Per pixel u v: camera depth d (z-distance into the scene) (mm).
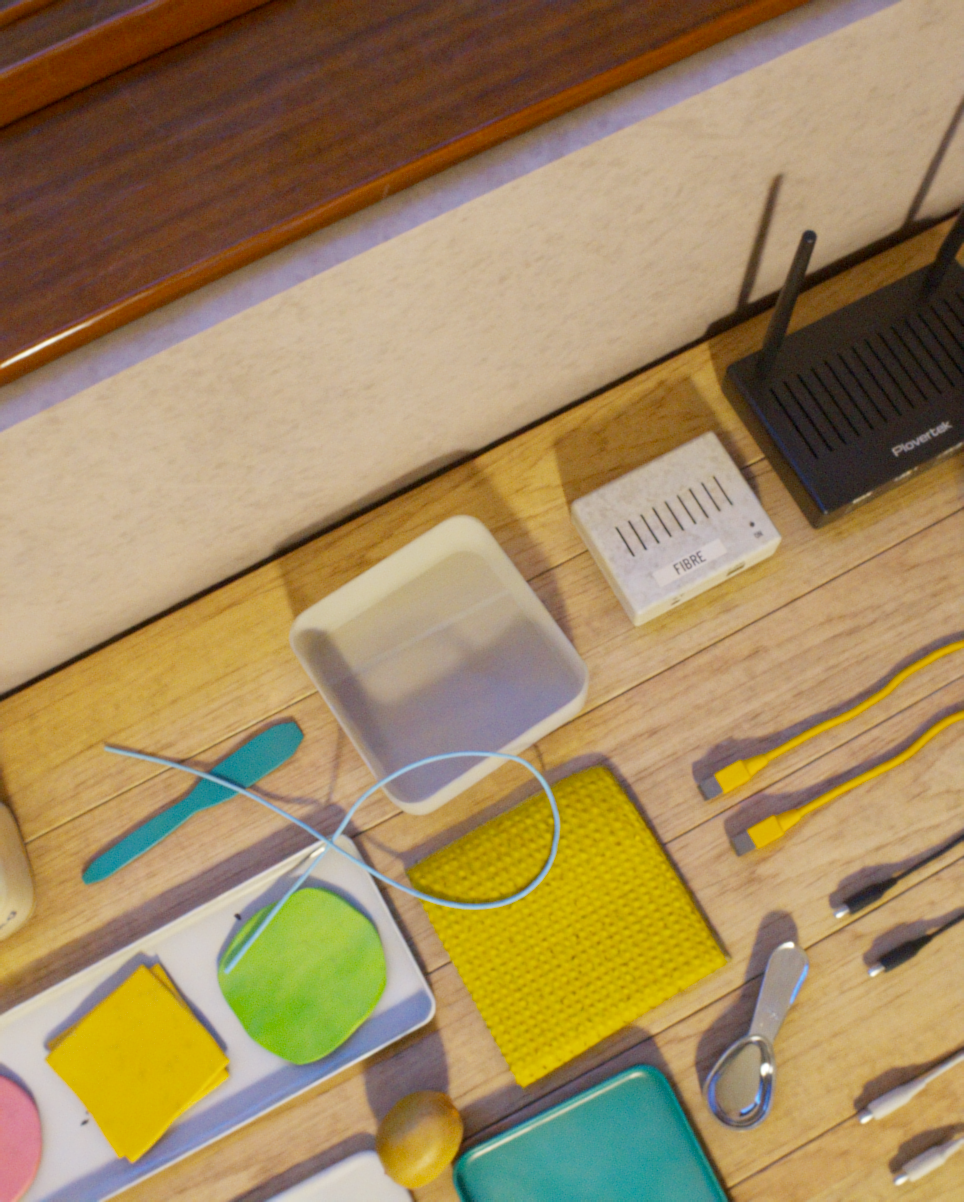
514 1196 674
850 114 656
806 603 769
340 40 569
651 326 780
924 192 800
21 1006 711
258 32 573
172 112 562
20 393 543
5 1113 699
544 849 717
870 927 708
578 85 553
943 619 760
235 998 711
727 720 750
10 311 535
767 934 711
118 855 745
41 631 737
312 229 551
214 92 564
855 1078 684
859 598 768
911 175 766
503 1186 676
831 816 729
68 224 547
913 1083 674
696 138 603
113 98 567
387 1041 693
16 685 789
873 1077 683
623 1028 700
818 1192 667
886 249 857
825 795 727
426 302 619
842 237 801
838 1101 680
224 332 555
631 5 565
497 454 813
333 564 796
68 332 531
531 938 706
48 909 741
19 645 738
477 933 707
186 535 719
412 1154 645
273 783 756
